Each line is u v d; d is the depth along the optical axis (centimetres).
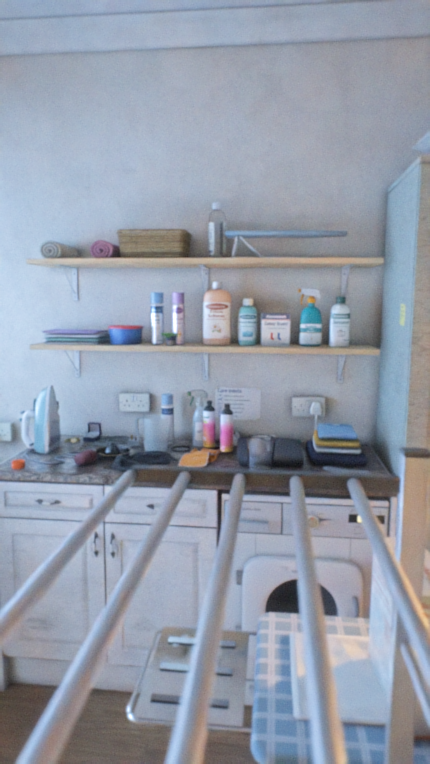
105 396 263.6
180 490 60.6
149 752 193.0
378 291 243.5
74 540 47.4
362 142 235.9
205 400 258.5
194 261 225.6
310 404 249.3
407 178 200.8
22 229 257.0
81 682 29.8
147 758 190.4
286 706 89.2
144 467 67.7
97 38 240.3
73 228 254.3
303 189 241.1
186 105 241.7
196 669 30.7
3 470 210.2
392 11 223.8
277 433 256.9
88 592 213.5
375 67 231.4
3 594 216.9
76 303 259.0
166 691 94.3
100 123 246.7
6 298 262.3
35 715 210.0
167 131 244.0
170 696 92.6
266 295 249.0
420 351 191.0
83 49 242.6
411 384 192.9
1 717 208.9
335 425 231.6
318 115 236.4
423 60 229.1
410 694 69.5
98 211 252.1
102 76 243.9
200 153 243.7
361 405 251.0
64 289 258.7
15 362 266.2
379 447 242.0
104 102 245.3
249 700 212.0
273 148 240.2
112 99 244.7
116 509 207.5
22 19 234.6
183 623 210.3
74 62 244.4
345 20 227.7
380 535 48.6
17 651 219.6
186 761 24.5
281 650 103.6
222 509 204.3
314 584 40.2
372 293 243.8
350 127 235.6
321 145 237.9
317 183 240.1
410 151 234.3
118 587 39.6
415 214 188.0
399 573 41.8
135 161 247.3
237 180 243.6
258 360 253.3
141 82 242.4
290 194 242.0
